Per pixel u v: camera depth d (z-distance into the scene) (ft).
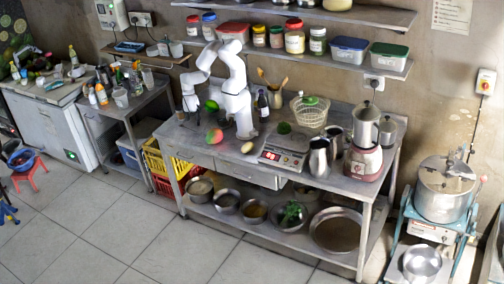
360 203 9.674
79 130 11.546
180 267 9.479
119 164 12.066
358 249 8.620
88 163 12.135
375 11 6.915
